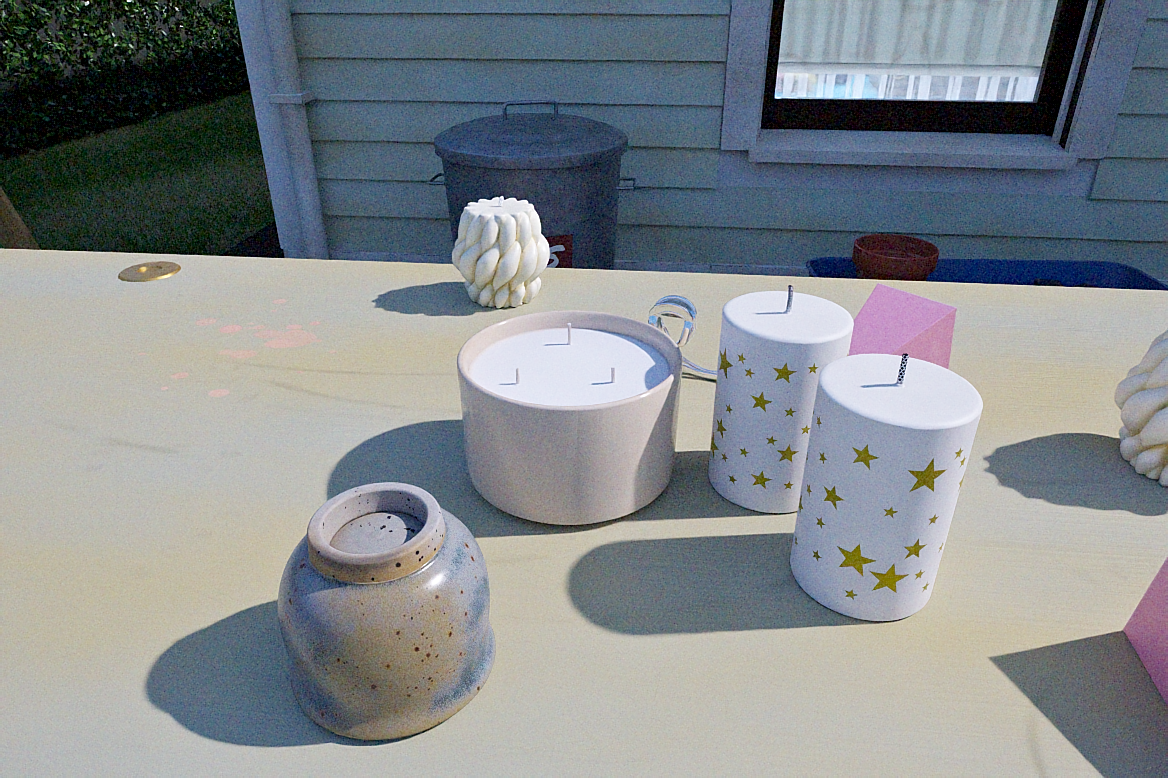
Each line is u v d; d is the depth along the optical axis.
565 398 0.423
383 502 0.337
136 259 0.839
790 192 2.259
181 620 0.372
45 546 0.419
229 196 3.883
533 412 0.395
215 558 0.411
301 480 0.474
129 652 0.354
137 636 0.363
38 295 0.746
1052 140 2.168
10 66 4.776
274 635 0.363
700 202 2.297
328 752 0.309
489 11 2.109
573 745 0.312
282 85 2.173
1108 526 0.434
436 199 2.377
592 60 2.149
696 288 0.761
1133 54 1.981
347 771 0.302
